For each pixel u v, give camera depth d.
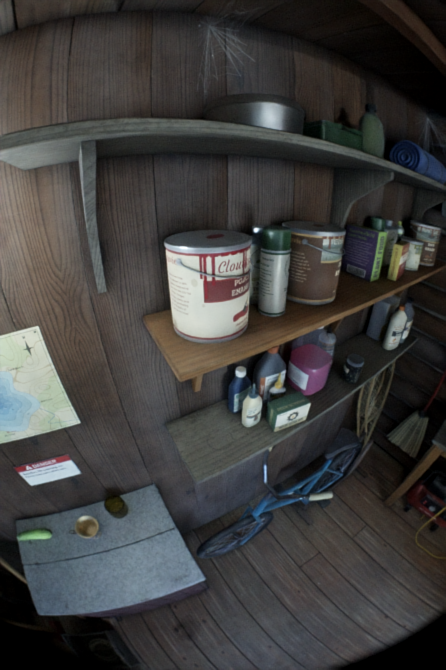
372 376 0.953
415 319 1.409
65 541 0.621
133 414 0.722
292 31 0.444
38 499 0.659
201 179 0.554
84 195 0.343
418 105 0.848
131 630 0.634
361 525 1.241
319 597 0.836
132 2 0.266
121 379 0.656
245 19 0.392
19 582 0.699
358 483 1.550
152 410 0.752
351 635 0.497
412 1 0.152
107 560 0.591
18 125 0.323
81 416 0.635
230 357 0.473
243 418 0.773
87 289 0.526
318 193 0.740
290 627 0.672
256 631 0.675
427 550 0.886
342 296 0.698
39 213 0.417
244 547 1.224
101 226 0.491
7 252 0.409
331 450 1.160
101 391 0.639
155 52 0.375
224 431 0.768
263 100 0.334
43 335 0.509
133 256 0.551
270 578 1.013
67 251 0.474
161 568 0.594
